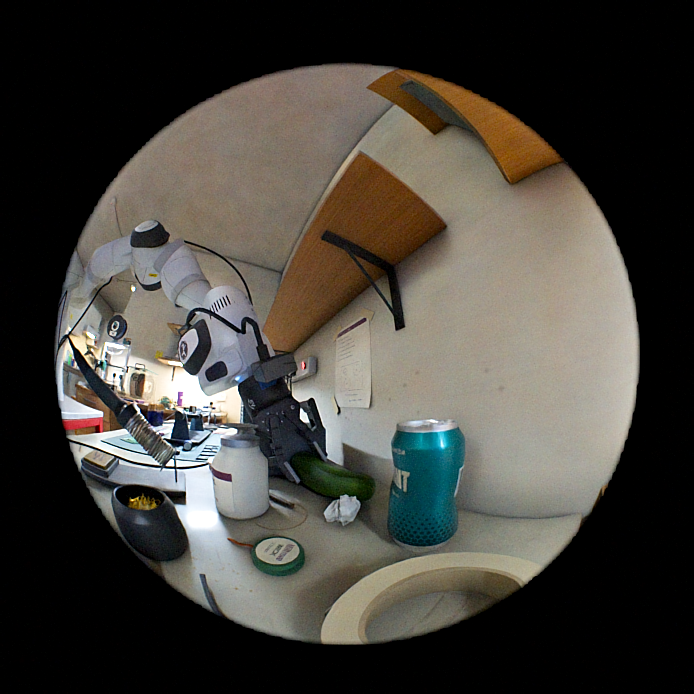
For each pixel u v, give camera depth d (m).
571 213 0.065
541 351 0.124
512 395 0.145
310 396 0.609
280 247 1.695
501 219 0.156
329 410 0.478
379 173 0.164
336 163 0.909
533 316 0.133
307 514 0.158
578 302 0.087
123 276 1.381
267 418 0.240
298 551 0.087
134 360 0.984
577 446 0.071
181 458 0.240
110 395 0.103
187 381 1.262
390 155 0.404
